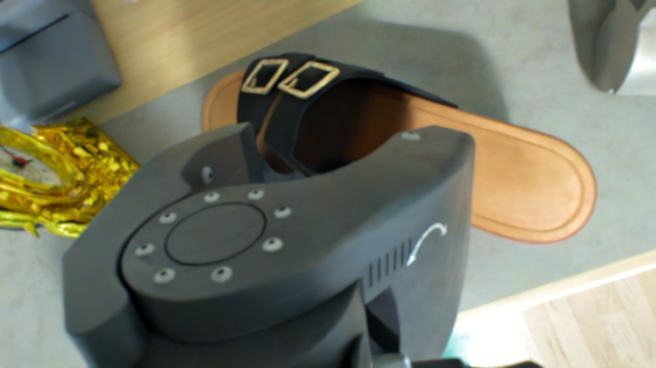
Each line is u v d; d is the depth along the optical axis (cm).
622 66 23.7
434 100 22.3
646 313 105.7
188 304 7.8
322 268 8.4
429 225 10.8
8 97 32.4
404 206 9.7
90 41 31.5
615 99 27.1
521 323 110.9
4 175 22.1
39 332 34.4
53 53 31.8
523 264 27.8
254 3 32.1
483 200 20.3
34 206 22.4
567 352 108.7
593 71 27.4
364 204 9.7
